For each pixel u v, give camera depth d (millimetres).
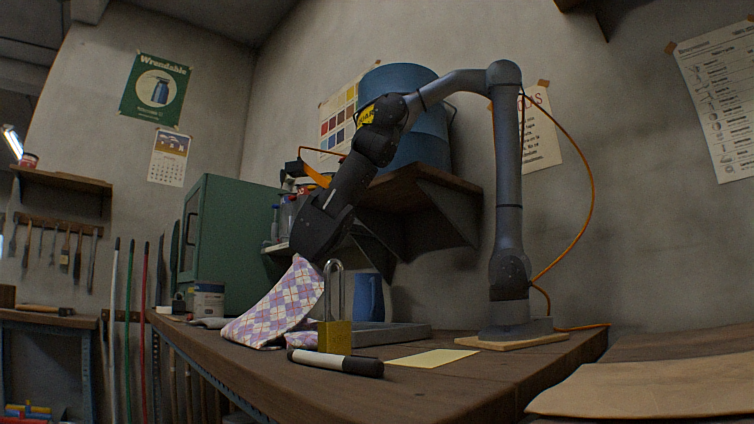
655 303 471
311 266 608
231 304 1242
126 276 1651
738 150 373
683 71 457
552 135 682
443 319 837
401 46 1134
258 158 2019
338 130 1355
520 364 325
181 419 1657
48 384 1201
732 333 297
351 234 938
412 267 947
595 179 597
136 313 1507
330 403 225
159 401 1258
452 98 924
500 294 469
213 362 426
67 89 1524
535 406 216
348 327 461
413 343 571
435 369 342
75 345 1365
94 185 1455
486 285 761
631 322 499
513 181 529
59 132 1478
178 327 699
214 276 1221
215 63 2263
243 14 2149
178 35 2083
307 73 1692
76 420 1180
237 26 2260
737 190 374
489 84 567
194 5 1989
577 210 621
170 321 836
